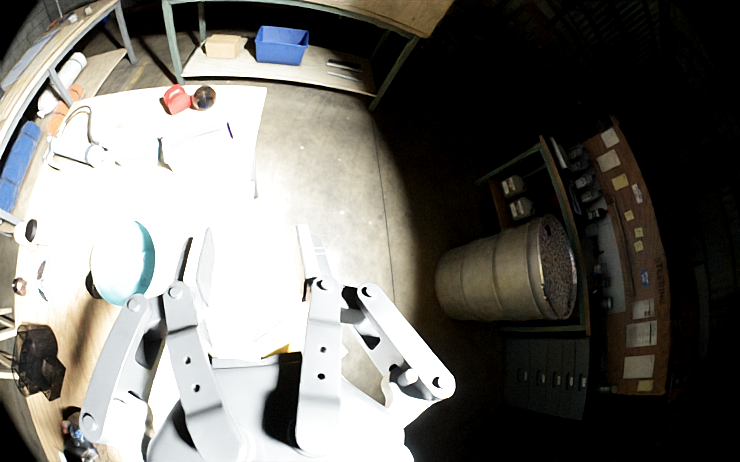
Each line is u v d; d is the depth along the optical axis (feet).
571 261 3.564
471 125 8.384
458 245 5.993
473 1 7.201
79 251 0.991
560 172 4.258
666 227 8.073
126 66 3.578
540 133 13.212
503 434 4.807
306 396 0.170
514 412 5.208
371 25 8.252
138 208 1.346
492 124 9.393
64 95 1.523
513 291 3.322
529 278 2.975
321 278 0.310
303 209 4.664
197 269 0.259
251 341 2.964
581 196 4.405
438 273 5.328
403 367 0.249
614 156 3.553
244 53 4.516
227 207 1.671
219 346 1.354
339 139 5.526
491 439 4.605
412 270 5.210
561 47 8.418
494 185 6.515
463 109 8.603
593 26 5.336
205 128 1.564
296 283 4.192
